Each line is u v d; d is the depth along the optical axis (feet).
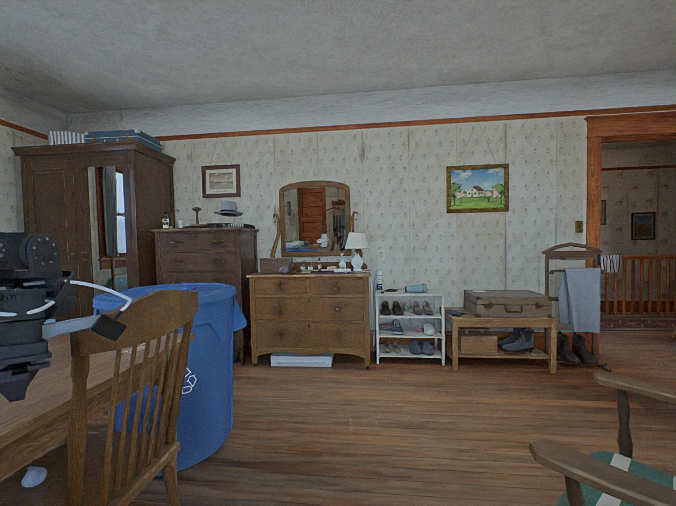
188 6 6.407
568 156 9.566
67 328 1.756
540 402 6.875
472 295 8.905
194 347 5.004
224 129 10.715
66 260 9.419
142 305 2.476
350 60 8.408
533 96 9.605
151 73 8.842
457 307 9.884
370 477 4.772
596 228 9.501
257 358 9.191
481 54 8.257
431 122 9.922
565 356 8.708
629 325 12.739
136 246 9.136
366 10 6.616
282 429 6.061
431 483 4.629
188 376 4.961
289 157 10.509
